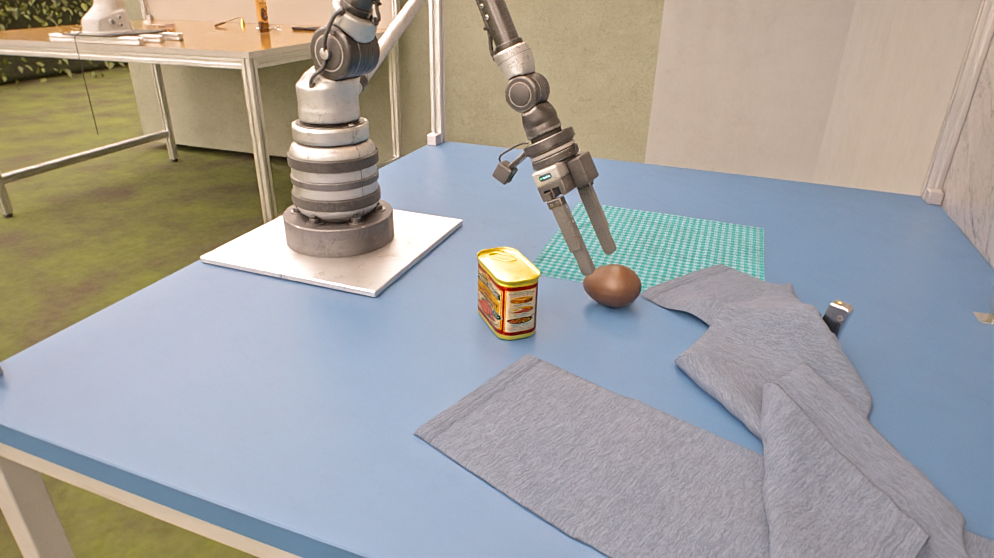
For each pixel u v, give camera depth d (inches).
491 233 43.14
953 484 22.15
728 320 31.27
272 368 28.01
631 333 31.38
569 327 31.81
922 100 64.76
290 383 27.02
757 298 33.36
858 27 102.73
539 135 31.03
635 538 19.64
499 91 140.49
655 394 26.81
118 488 23.67
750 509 20.78
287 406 25.58
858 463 22.35
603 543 19.45
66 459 23.41
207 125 171.71
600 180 54.91
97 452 22.85
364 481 21.89
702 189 53.19
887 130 76.08
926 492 20.75
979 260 40.65
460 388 26.95
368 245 38.49
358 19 33.17
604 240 34.00
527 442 23.64
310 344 29.88
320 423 24.66
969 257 41.07
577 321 32.37
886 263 39.88
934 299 35.40
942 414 25.82
